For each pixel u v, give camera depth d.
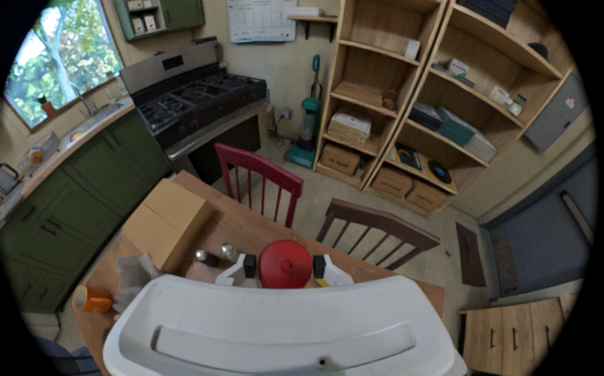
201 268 0.365
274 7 0.895
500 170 0.852
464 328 0.590
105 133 0.699
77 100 0.590
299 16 0.790
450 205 1.442
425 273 0.978
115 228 0.985
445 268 0.982
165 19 0.796
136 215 0.365
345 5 0.549
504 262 0.786
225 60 1.484
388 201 1.452
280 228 0.466
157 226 0.355
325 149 1.424
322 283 0.347
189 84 0.948
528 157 0.596
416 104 0.862
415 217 1.336
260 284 0.327
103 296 0.214
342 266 0.398
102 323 0.183
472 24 0.335
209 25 1.177
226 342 0.053
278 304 0.078
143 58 0.988
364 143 1.175
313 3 0.795
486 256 0.973
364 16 0.729
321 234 0.551
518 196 0.773
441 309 0.288
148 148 1.118
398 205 1.425
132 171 1.022
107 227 0.868
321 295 0.085
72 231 0.553
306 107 1.313
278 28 1.037
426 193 1.160
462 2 0.261
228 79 0.967
